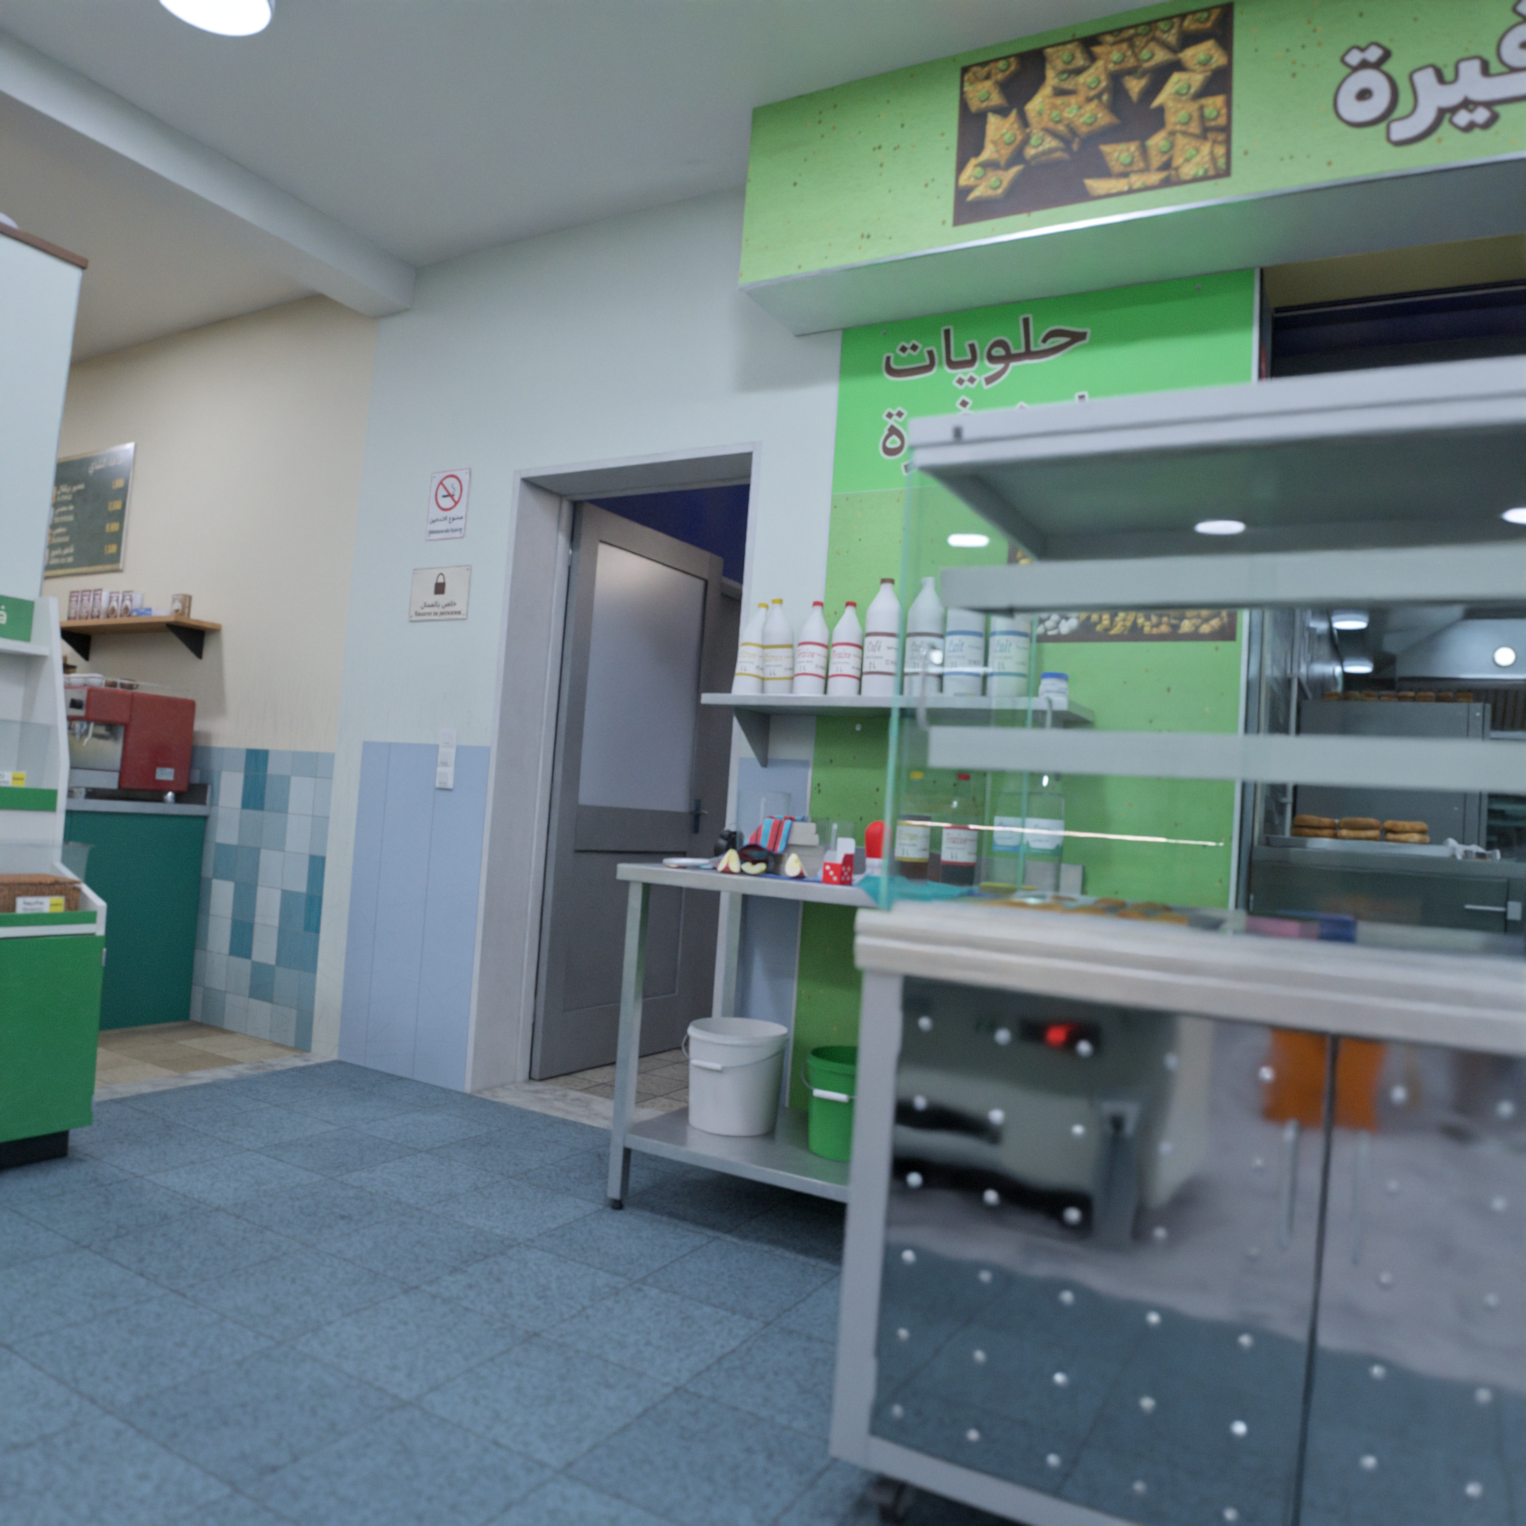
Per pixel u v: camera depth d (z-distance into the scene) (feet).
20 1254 7.408
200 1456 5.359
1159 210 8.514
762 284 10.235
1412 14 7.709
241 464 15.603
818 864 9.424
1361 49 7.867
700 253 11.995
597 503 14.668
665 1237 8.829
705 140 11.026
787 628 10.519
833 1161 8.989
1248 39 8.268
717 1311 7.556
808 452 11.158
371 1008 13.521
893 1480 5.271
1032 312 10.130
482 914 12.764
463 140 11.258
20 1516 4.731
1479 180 7.654
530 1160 10.483
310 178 12.121
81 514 17.481
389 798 13.631
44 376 10.367
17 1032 8.805
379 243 13.563
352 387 14.571
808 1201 9.918
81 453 17.741
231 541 15.569
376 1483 5.296
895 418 10.720
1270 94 8.165
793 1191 10.161
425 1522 5.033
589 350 12.641
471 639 13.168
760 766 11.007
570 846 13.814
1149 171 8.575
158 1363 6.202
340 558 14.408
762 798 10.593
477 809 12.919
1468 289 9.259
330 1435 5.670
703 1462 5.725
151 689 16.238
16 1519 4.707
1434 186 7.791
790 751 11.001
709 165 11.468
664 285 12.197
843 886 8.526
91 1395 5.788
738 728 11.307
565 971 13.880
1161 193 8.518
